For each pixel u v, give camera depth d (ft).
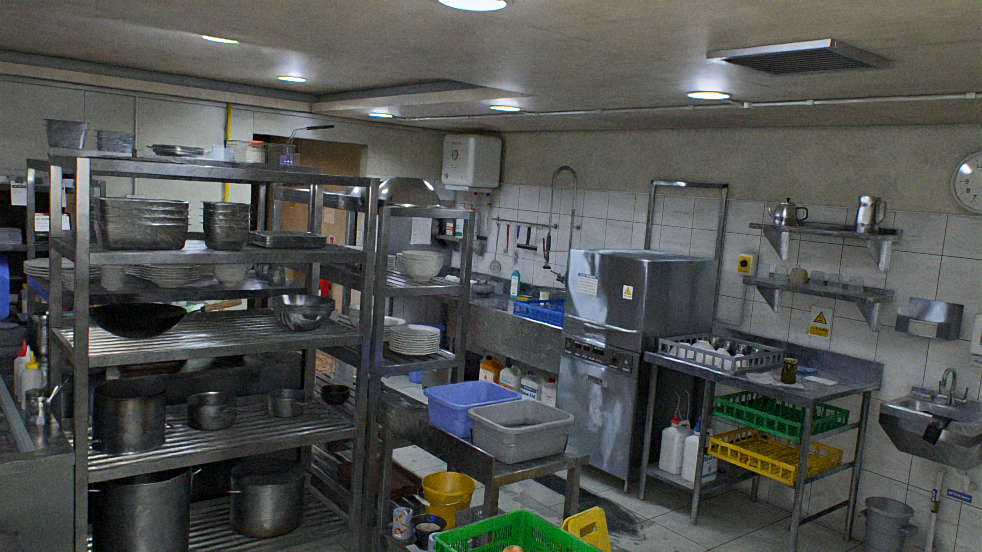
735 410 12.860
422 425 9.915
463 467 9.214
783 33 6.591
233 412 10.449
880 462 13.027
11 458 7.478
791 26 6.314
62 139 10.972
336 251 10.384
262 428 10.633
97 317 9.092
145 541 9.410
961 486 12.041
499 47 8.240
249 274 13.087
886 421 11.804
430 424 9.769
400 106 15.808
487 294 20.184
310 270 11.888
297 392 11.428
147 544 9.428
